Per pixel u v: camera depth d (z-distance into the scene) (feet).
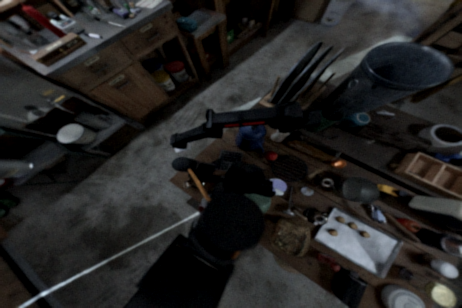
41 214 4.575
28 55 2.755
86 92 3.261
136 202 4.530
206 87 5.895
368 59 1.938
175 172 4.780
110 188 4.726
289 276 3.695
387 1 7.020
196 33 3.946
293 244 1.656
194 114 5.494
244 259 3.871
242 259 3.873
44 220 4.508
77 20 3.045
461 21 2.928
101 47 2.816
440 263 1.615
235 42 5.988
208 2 5.545
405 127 2.446
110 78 3.399
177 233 4.172
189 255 0.468
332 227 1.927
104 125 4.230
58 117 4.801
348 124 2.167
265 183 0.812
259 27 6.212
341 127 2.512
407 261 1.773
